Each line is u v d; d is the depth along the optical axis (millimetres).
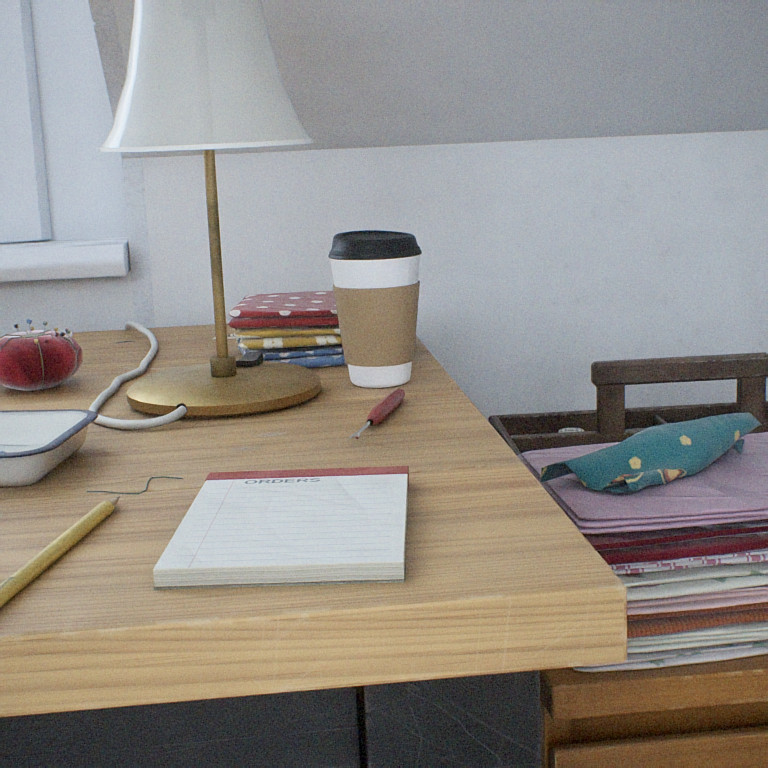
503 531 599
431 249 1317
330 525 590
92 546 603
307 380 891
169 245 1286
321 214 1297
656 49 1191
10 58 1268
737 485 889
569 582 531
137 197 1274
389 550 552
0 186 1291
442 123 1264
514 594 522
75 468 742
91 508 663
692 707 840
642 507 848
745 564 863
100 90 1298
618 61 1202
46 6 1277
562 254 1334
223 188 1282
